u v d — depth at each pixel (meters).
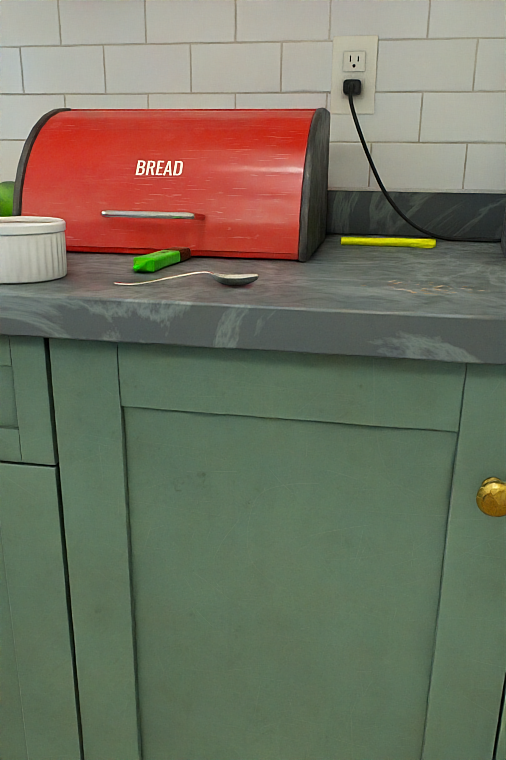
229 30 1.086
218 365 0.630
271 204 0.811
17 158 1.214
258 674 0.738
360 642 0.702
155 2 1.094
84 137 0.882
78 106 1.167
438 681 0.689
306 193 0.800
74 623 0.753
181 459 0.675
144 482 0.691
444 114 1.066
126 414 0.672
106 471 0.686
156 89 1.134
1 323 0.618
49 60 1.152
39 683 0.790
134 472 0.690
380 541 0.663
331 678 0.722
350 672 0.715
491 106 1.051
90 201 0.851
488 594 0.650
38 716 0.806
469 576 0.648
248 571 0.701
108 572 0.724
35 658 0.779
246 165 0.825
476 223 1.094
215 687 0.754
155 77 1.129
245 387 0.631
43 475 0.702
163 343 0.596
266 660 0.730
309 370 0.615
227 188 0.822
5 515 0.726
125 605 0.733
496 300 0.601
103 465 0.685
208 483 0.678
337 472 0.649
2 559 0.755
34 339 0.656
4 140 1.208
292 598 0.701
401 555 0.663
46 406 0.676
